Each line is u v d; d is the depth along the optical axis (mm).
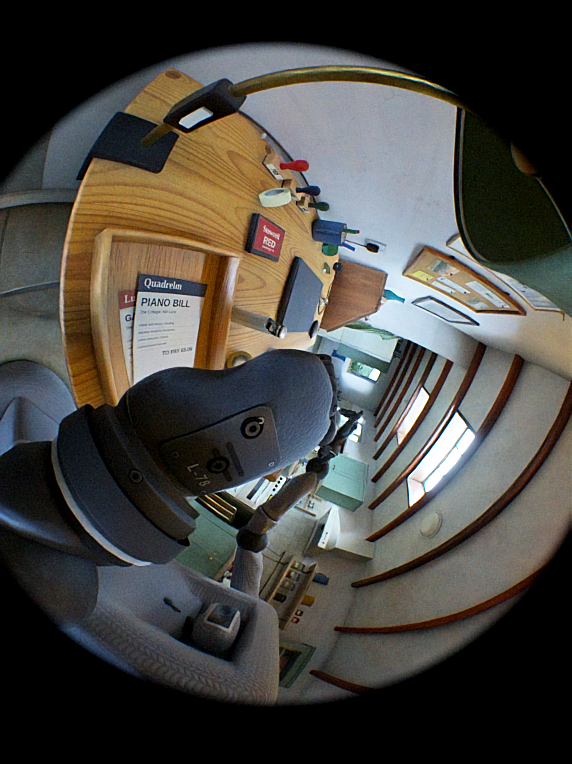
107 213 89
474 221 58
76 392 135
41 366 377
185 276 214
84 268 101
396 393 4192
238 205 225
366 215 398
